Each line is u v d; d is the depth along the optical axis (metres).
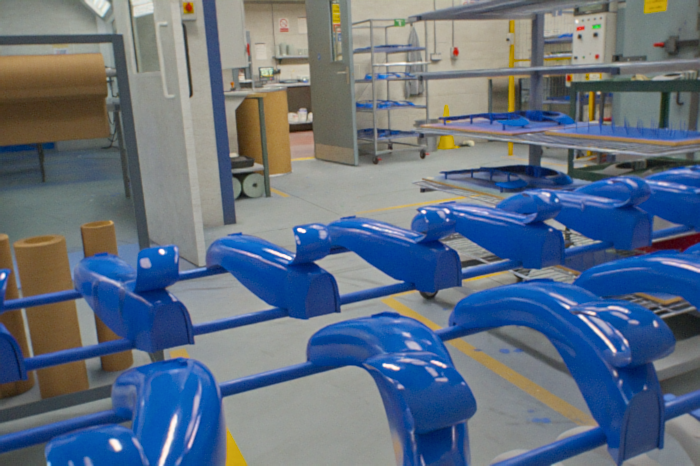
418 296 2.842
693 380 1.978
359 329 0.306
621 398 0.252
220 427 0.234
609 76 5.426
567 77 5.594
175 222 3.622
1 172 8.055
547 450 0.256
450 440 0.218
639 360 0.245
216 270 0.533
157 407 0.229
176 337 0.386
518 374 2.072
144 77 3.604
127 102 1.710
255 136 6.467
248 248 0.448
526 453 0.254
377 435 1.762
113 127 10.817
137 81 3.735
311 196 5.376
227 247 0.462
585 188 0.666
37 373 1.685
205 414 0.228
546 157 7.002
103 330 1.832
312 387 2.053
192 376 0.253
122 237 4.238
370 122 8.008
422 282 0.464
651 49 4.934
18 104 1.662
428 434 0.219
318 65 7.341
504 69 2.032
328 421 1.846
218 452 0.225
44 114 1.693
